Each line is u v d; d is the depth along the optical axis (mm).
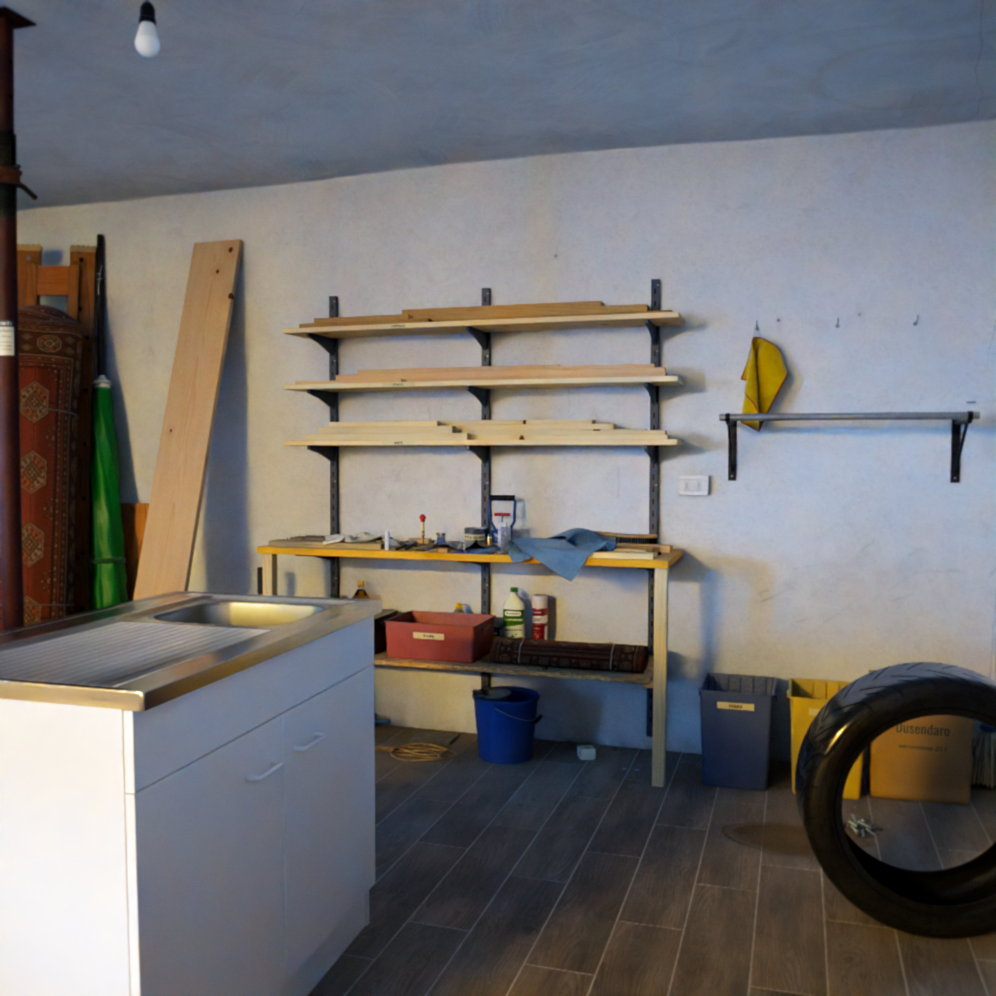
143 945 1517
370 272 4270
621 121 3579
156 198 4582
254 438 4484
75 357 4403
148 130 3677
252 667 1847
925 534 3634
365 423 4110
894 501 3661
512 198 4058
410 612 4131
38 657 1742
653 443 3669
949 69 3035
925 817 3222
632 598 3984
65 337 4358
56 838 1533
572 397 4021
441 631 3806
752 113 3463
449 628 3795
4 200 2692
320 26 2808
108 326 4702
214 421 4260
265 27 2811
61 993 1546
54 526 4239
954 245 3555
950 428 3590
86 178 4268
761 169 3751
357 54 3019
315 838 2128
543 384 3831
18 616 2761
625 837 3061
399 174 4205
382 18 2752
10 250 2707
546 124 3640
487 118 3592
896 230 3614
